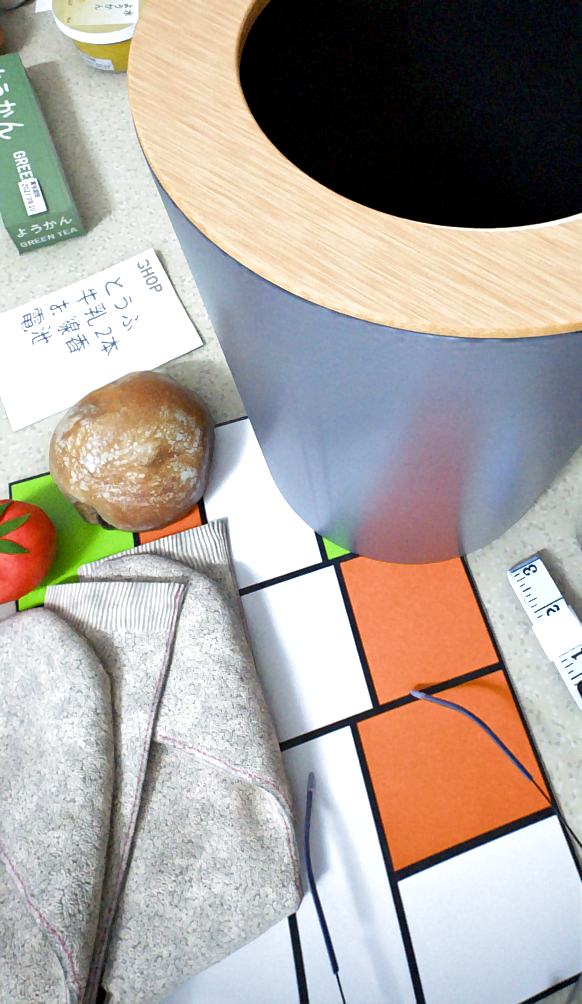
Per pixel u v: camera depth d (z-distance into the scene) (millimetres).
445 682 464
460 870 419
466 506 395
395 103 470
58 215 608
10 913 394
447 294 240
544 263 248
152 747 429
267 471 529
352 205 258
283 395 327
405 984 398
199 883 393
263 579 492
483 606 490
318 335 259
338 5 411
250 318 281
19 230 603
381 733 450
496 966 403
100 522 491
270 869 397
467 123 479
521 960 404
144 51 295
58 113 707
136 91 283
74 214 614
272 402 346
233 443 540
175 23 305
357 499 400
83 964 370
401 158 503
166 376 526
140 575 472
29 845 390
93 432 475
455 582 494
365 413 300
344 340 254
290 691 459
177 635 449
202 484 502
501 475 360
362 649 472
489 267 246
